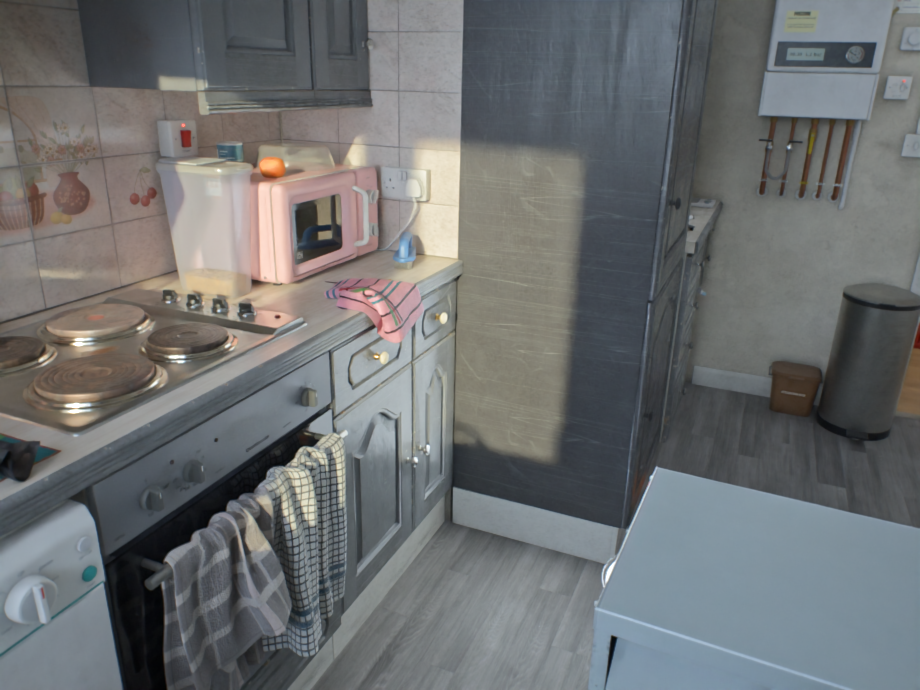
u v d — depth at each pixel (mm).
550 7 1783
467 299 2130
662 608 1116
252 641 1275
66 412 1095
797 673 1001
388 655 1855
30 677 930
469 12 1865
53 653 957
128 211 1721
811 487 2691
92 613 1008
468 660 1846
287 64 1685
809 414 3258
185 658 1199
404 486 1998
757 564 1225
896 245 3065
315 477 1421
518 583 2134
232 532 1209
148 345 1335
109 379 1165
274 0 1610
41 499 915
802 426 3174
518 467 2244
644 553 1245
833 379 3090
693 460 2861
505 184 1972
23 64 1430
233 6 1497
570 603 2058
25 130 1455
